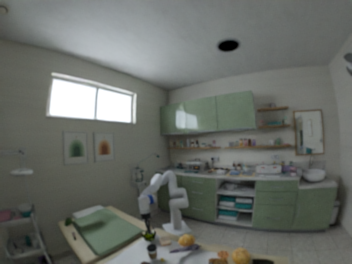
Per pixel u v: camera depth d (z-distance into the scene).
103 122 1.841
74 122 1.476
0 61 0.614
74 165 1.445
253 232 1.703
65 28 0.900
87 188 1.556
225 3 0.873
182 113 2.610
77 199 1.413
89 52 1.410
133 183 1.900
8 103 0.778
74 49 1.267
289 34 1.098
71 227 0.903
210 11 0.986
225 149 2.498
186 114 2.565
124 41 1.351
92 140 1.686
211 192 2.089
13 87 0.807
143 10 0.945
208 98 2.339
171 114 2.742
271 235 1.523
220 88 2.543
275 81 2.005
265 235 1.562
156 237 0.941
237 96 2.079
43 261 0.679
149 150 2.616
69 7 0.684
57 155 1.272
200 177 2.194
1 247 0.448
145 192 1.171
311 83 1.662
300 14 0.769
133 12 0.950
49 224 1.036
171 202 1.172
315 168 1.636
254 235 1.627
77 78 1.488
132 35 1.272
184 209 2.342
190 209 2.279
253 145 2.166
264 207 1.653
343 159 1.302
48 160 1.173
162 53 1.692
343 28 0.651
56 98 1.331
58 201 1.200
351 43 0.709
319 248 0.920
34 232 0.797
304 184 1.413
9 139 0.800
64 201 1.264
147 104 2.622
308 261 0.825
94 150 1.686
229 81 2.447
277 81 1.986
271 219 1.580
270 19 0.961
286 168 1.792
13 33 0.598
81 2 0.685
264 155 2.130
